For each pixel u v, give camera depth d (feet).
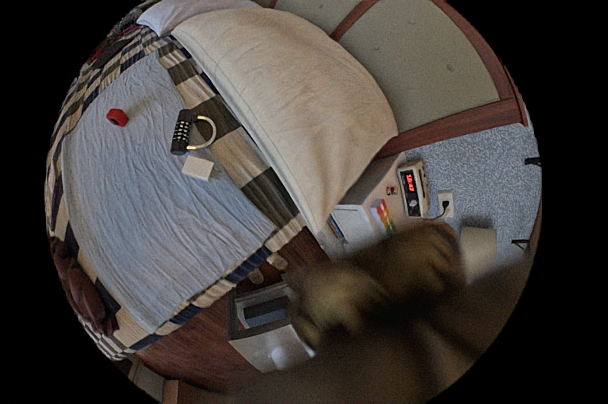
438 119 0.825
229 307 1.660
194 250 0.643
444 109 0.688
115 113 0.288
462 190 0.961
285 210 0.871
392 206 1.280
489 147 0.402
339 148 0.559
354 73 0.645
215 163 0.718
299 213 0.904
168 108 0.584
